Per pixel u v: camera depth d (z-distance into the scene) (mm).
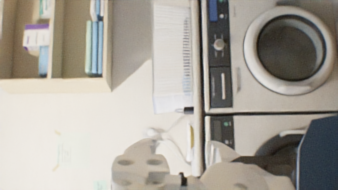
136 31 3181
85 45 3154
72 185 2969
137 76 3116
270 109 2456
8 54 3044
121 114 3063
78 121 3055
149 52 3149
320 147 749
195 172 2431
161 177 176
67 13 3203
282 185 185
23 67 3125
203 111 2594
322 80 2445
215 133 2425
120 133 3037
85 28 3179
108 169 2989
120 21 3197
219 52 2517
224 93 2435
